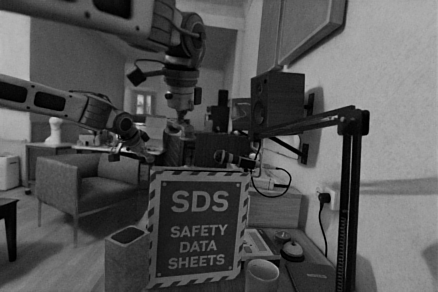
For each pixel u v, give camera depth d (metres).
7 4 0.147
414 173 0.485
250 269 0.537
